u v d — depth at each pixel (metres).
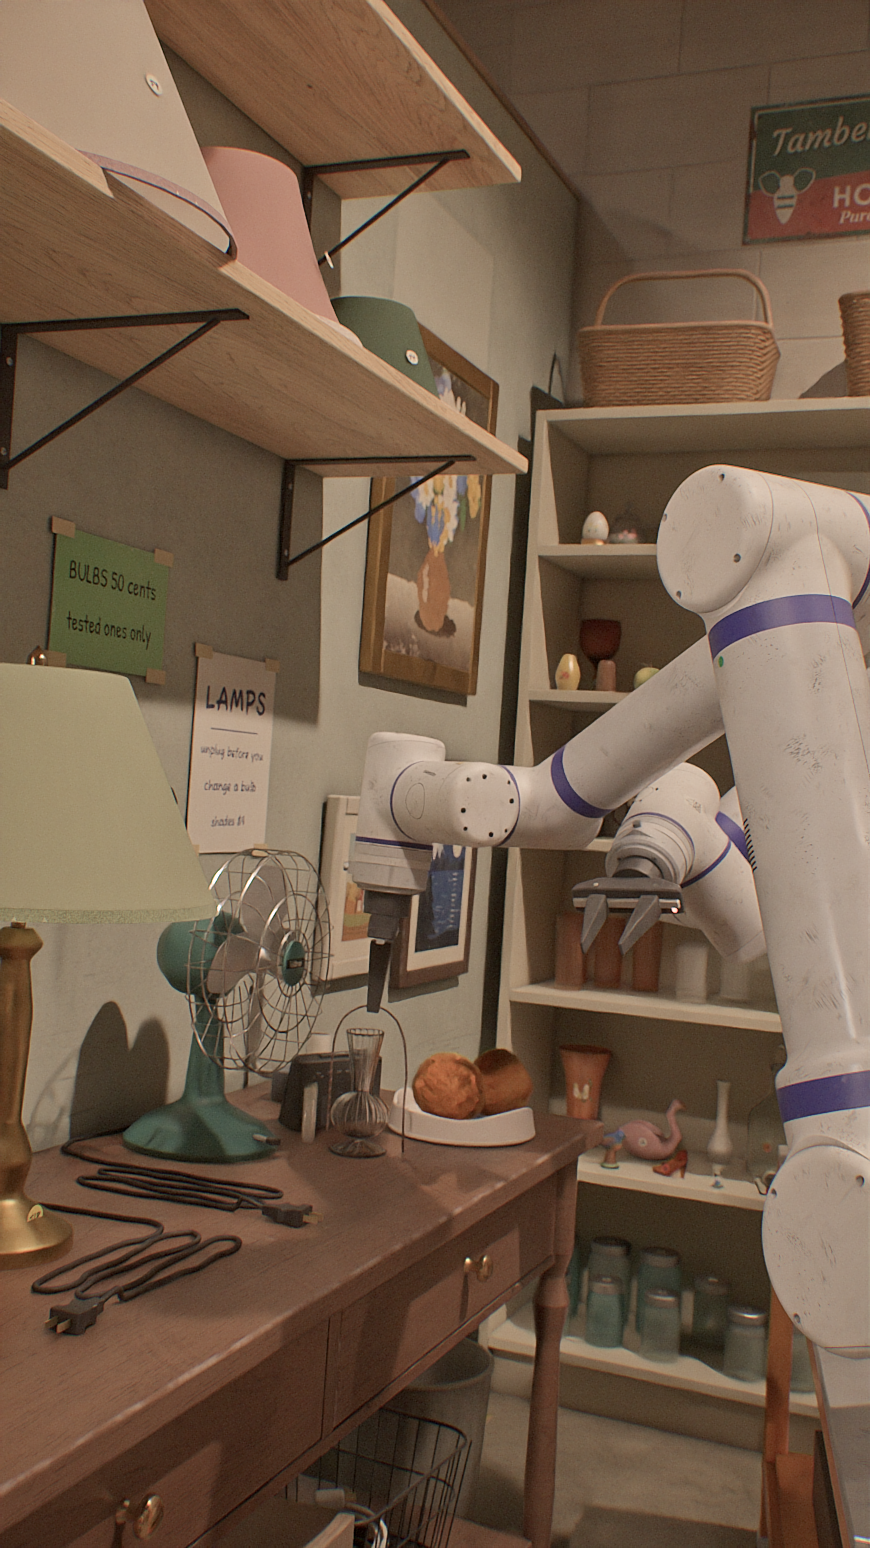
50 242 1.437
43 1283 1.372
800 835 1.288
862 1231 1.166
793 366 3.341
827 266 3.324
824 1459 2.181
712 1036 3.325
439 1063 2.050
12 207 1.355
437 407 1.987
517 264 3.199
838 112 3.329
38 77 1.321
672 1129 3.208
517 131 3.160
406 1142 2.002
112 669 1.935
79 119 1.317
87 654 1.885
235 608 2.214
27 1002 1.464
